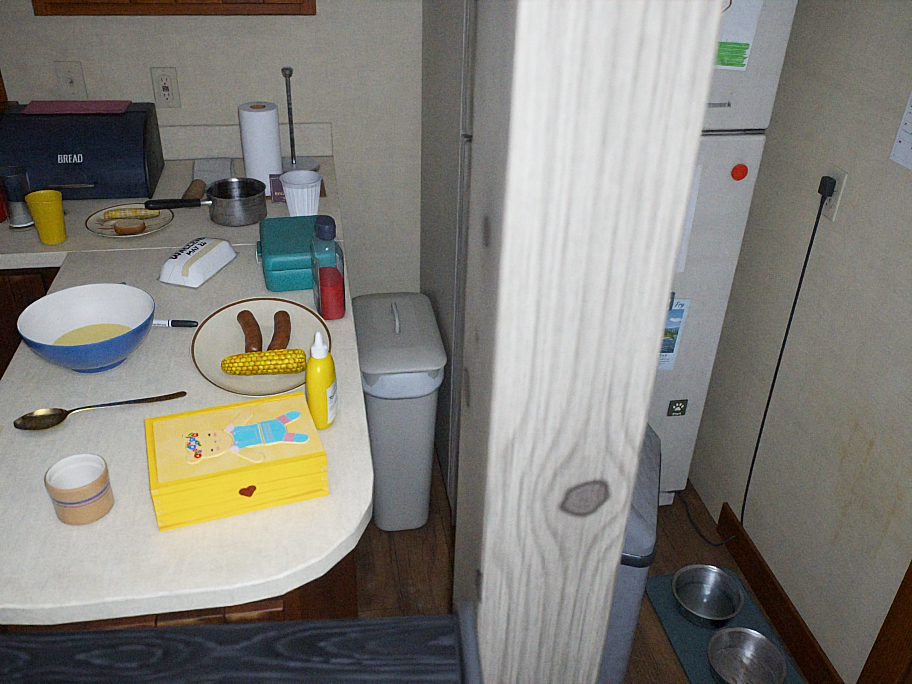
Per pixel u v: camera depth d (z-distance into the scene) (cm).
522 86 61.9
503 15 63.7
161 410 139.0
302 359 145.7
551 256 69.8
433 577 228.9
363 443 133.1
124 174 214.5
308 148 248.3
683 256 203.5
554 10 59.3
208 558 111.1
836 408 187.8
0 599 104.2
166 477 113.6
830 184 181.1
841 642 191.3
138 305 156.1
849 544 186.1
